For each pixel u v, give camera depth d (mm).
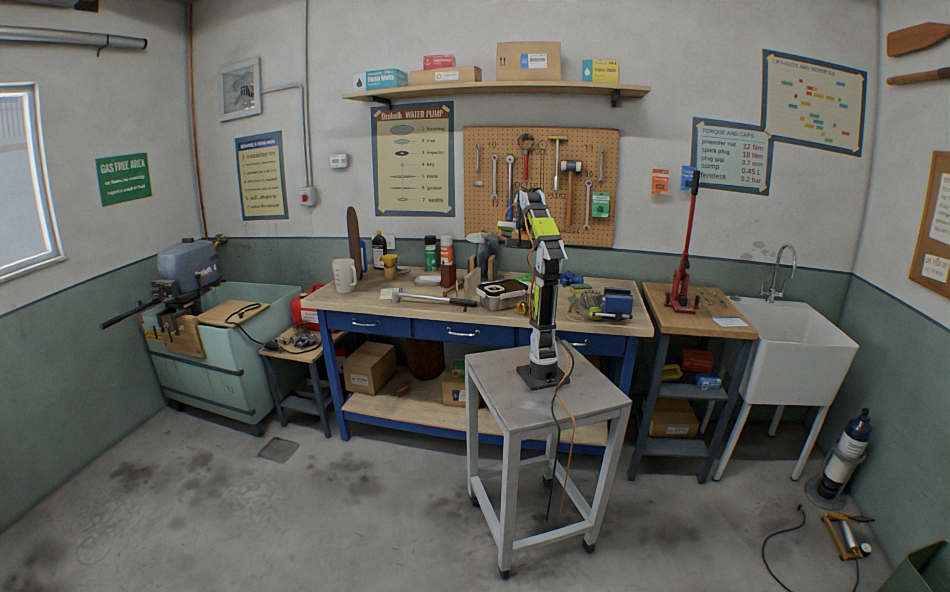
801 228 1835
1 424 1276
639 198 2019
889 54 1241
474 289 1971
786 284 1962
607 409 1235
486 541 1641
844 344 1533
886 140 1441
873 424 1506
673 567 1421
